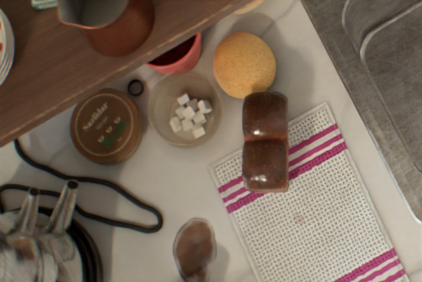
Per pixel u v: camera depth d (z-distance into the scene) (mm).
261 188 1542
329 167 1617
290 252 1591
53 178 1616
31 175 1617
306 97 1642
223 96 1642
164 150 1625
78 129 1597
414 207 1603
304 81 1647
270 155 1535
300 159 1620
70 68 1184
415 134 1807
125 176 1617
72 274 1491
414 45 1839
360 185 1611
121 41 1158
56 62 1186
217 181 1613
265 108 1547
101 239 1598
